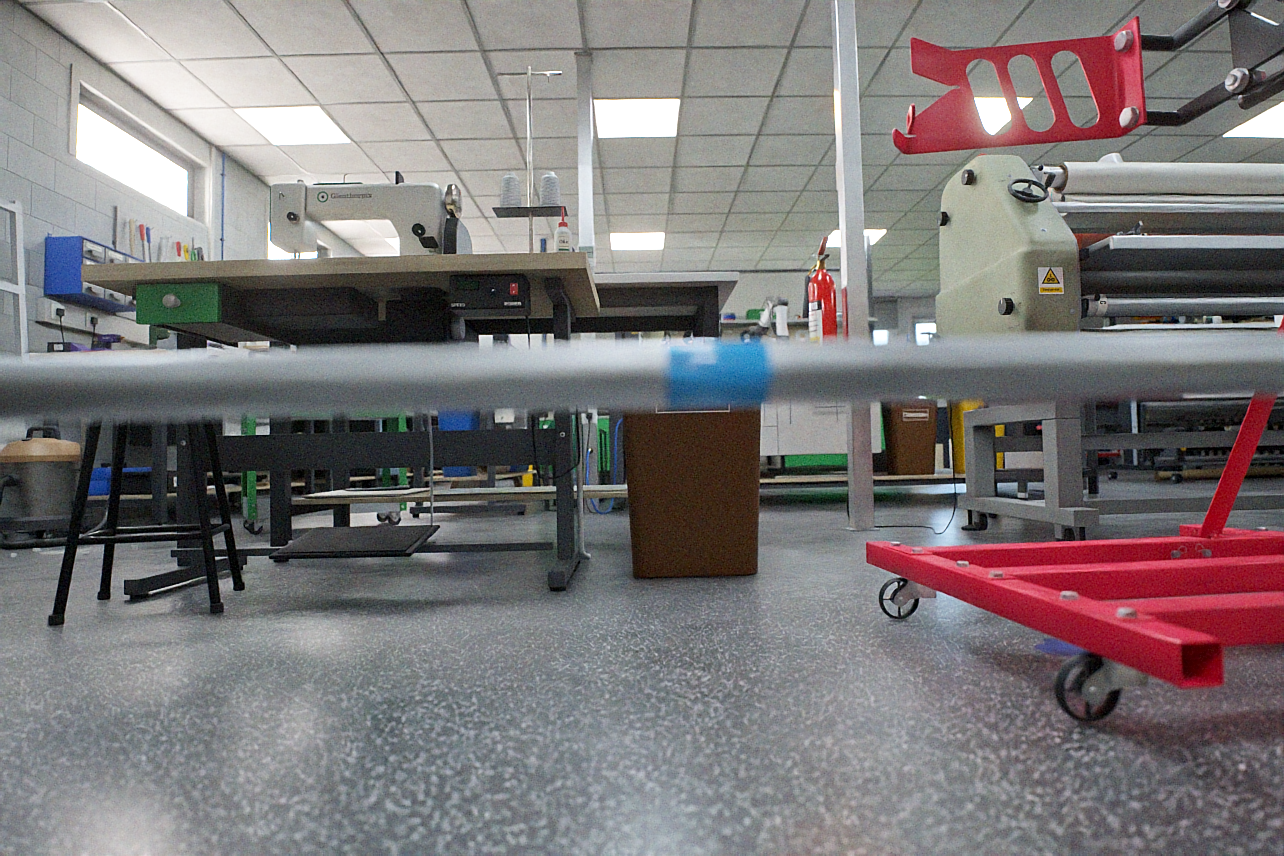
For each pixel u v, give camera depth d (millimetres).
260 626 1437
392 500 2427
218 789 713
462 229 1953
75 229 4009
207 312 1738
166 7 3705
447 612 1545
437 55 4277
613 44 4216
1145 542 1406
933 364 352
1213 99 1428
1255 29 1338
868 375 352
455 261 1724
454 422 4196
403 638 1325
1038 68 1600
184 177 5236
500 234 7802
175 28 3893
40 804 678
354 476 6664
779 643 1237
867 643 1221
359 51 4202
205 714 931
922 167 6168
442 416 4194
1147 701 899
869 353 353
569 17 3939
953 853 574
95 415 352
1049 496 2227
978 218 2464
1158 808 631
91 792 705
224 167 5503
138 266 1709
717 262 9166
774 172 6232
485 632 1361
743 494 1925
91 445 1539
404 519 3994
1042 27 4089
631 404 358
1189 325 5988
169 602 1698
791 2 3844
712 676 1062
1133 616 791
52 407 347
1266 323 6301
